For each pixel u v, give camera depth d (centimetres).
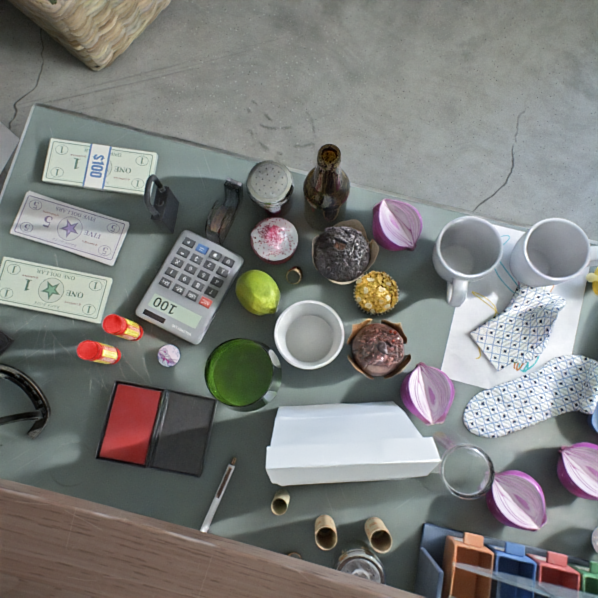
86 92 179.8
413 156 175.4
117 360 89.7
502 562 84.1
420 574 82.1
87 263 93.1
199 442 88.1
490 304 91.2
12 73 181.0
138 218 94.2
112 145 96.2
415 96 178.4
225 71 180.5
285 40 181.9
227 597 32.4
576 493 82.2
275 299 87.5
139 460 86.7
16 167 95.8
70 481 87.8
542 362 89.7
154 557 32.8
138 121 178.2
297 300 91.7
